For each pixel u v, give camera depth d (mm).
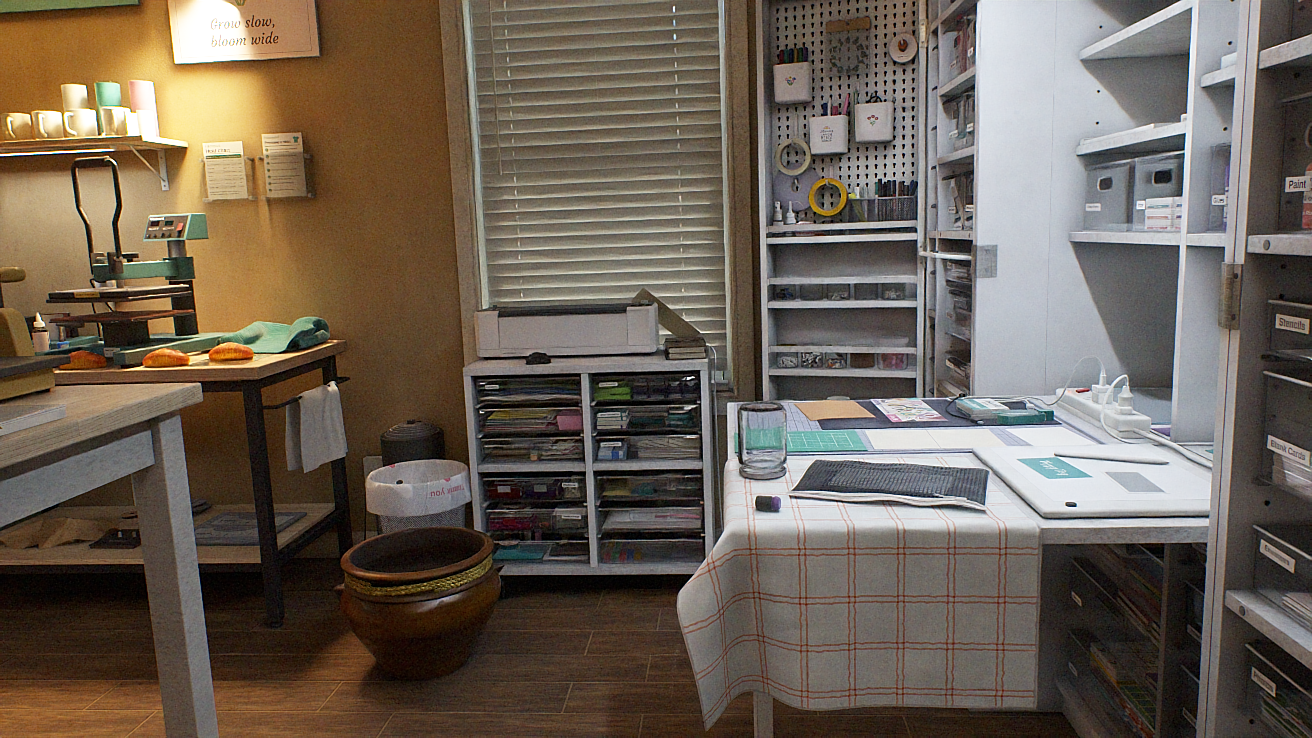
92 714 2264
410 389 3213
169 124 3132
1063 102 1897
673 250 3108
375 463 3232
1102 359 1973
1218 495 1011
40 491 1300
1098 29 1870
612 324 2841
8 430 1224
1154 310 1949
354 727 2157
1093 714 1926
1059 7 1869
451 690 2315
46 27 3112
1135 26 1620
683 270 3109
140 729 2184
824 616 1145
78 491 1376
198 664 1645
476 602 2334
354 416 3245
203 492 3338
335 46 3045
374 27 3025
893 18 2485
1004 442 1530
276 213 3151
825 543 1135
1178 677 1559
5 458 1183
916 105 2499
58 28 3110
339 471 3188
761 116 2559
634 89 3030
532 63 3051
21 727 2214
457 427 3221
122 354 2616
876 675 1158
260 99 3093
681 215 3090
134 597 3016
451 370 3190
